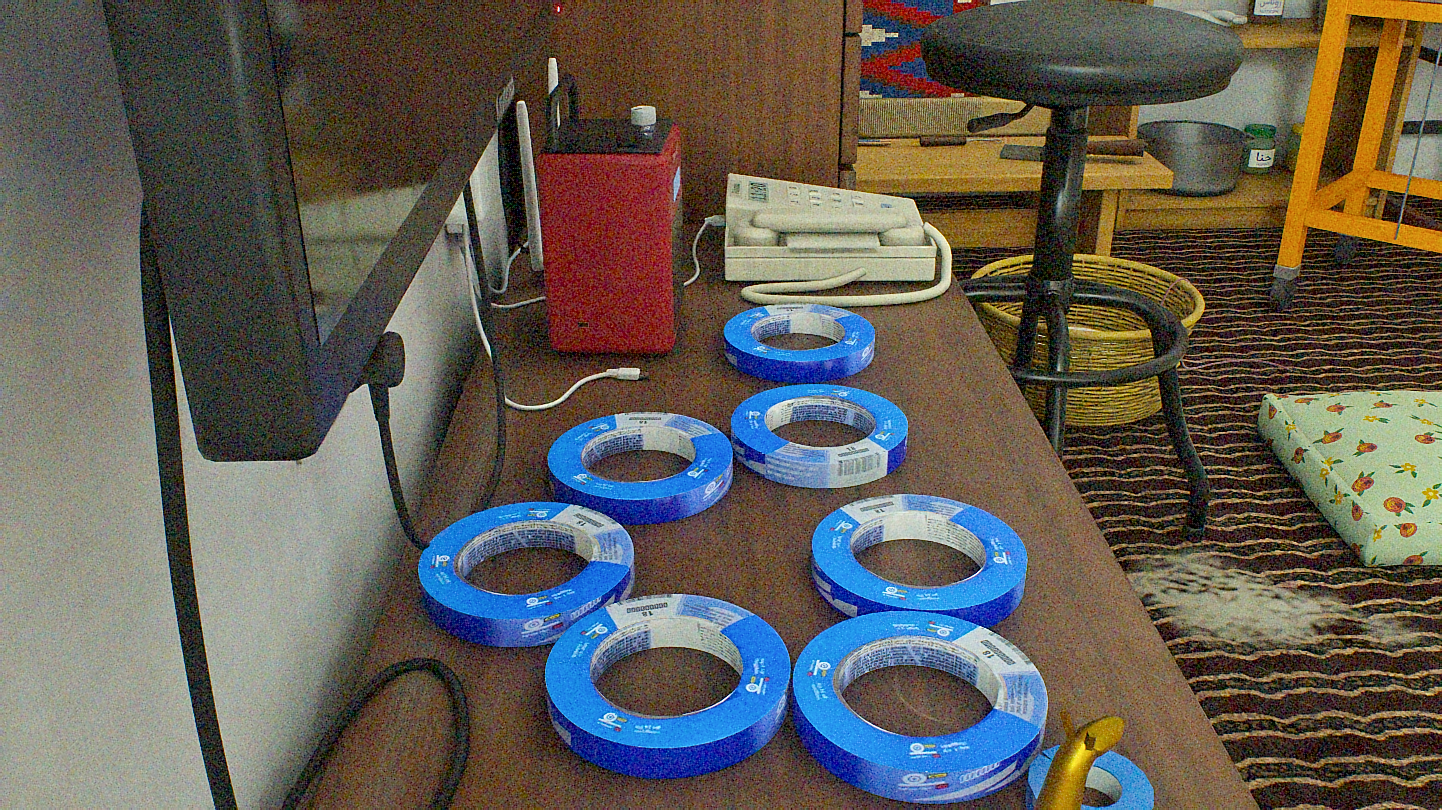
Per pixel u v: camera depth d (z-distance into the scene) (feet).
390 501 2.688
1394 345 7.519
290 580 2.015
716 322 3.465
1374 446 5.671
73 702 1.308
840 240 3.683
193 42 0.852
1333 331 7.724
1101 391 6.443
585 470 2.585
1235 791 1.817
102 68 1.400
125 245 1.449
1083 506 2.549
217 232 0.910
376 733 1.952
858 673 2.058
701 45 4.180
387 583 2.648
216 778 1.187
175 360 1.583
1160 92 4.349
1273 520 5.731
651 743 1.836
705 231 4.194
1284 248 7.893
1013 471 2.683
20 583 1.210
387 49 1.253
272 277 0.929
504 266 4.406
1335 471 5.672
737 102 4.265
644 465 2.726
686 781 1.849
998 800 1.806
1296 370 7.211
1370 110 8.344
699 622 2.104
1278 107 10.163
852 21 4.161
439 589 2.201
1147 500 5.906
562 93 3.062
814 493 2.608
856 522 2.388
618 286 3.149
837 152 4.348
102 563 1.378
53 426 1.278
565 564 2.377
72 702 1.306
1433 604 5.126
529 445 2.817
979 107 9.437
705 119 4.288
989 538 2.331
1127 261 7.177
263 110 0.887
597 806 1.805
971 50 4.496
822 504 2.567
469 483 2.663
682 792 1.828
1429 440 5.651
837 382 3.101
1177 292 6.885
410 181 1.345
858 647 2.037
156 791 1.503
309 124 0.989
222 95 0.868
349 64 1.110
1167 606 5.135
